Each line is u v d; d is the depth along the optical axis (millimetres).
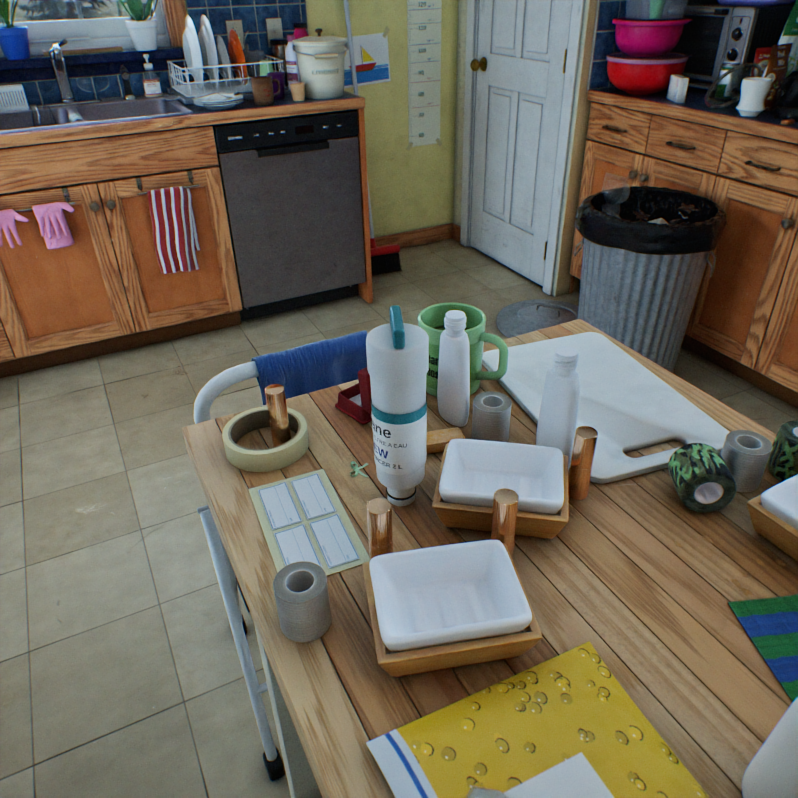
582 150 2875
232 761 1360
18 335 2552
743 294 2362
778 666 505
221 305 2866
